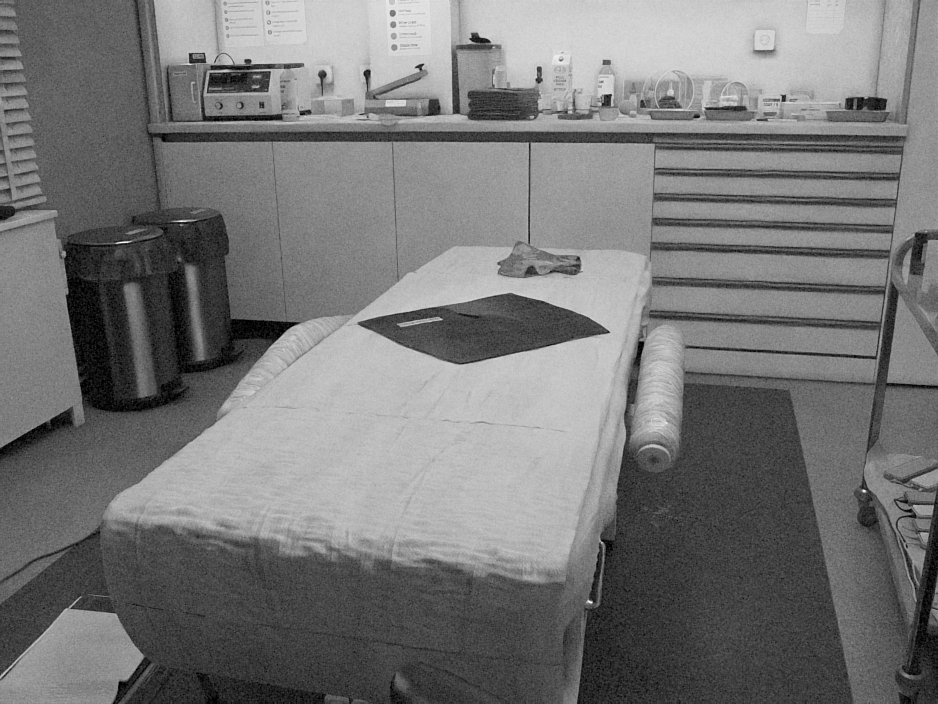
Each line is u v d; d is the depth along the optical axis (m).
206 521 1.108
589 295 2.077
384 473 1.209
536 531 1.056
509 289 2.147
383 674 1.114
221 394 3.512
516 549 1.027
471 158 3.579
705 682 1.847
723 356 3.594
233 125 3.746
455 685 0.847
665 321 3.599
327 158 3.725
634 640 1.989
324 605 1.077
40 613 2.115
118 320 3.245
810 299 3.433
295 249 3.891
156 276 3.297
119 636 1.616
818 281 3.405
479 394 1.485
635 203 3.480
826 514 2.513
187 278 3.640
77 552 2.384
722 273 3.484
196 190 3.916
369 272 3.841
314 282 3.919
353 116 3.975
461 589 1.022
